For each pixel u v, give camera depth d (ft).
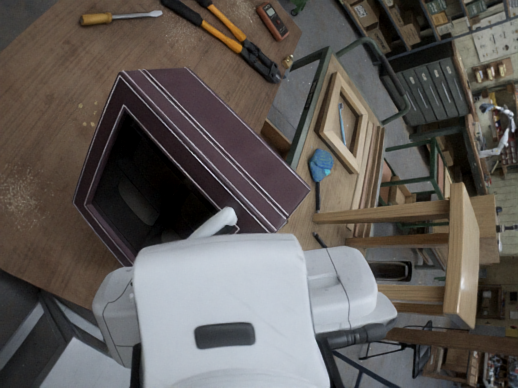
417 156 14.185
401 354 10.983
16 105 1.496
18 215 1.466
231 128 0.992
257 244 0.358
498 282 25.349
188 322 0.337
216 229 0.401
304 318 0.349
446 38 10.145
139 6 2.132
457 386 18.809
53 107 1.659
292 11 7.826
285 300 0.346
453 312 1.689
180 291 0.337
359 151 3.751
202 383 0.325
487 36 9.729
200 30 2.551
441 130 12.351
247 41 2.884
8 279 3.028
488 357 13.959
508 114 11.144
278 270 0.346
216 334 0.334
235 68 2.805
